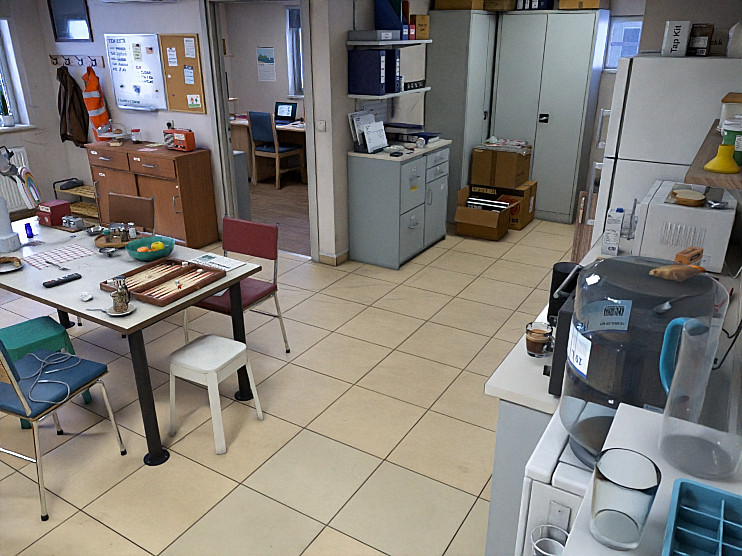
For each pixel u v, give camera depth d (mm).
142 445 2844
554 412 1596
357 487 2577
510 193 5757
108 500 2513
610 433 915
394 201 4687
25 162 5955
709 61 2587
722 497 757
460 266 4967
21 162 5916
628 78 2783
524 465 1717
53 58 5983
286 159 8142
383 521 2399
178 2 4922
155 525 2385
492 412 3076
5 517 2427
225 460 2742
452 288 4547
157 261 2957
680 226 2415
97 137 5889
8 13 5650
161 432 2936
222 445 2772
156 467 2701
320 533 2343
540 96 5756
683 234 2417
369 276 4775
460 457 2755
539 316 2075
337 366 3502
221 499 2516
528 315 4114
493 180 5795
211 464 2718
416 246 5095
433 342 3766
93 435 2916
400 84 4769
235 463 2723
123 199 3973
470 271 4864
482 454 2773
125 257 3088
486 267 4944
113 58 5533
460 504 2482
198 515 2433
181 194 5107
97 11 5456
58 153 6359
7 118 5856
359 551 2261
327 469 2683
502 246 5418
